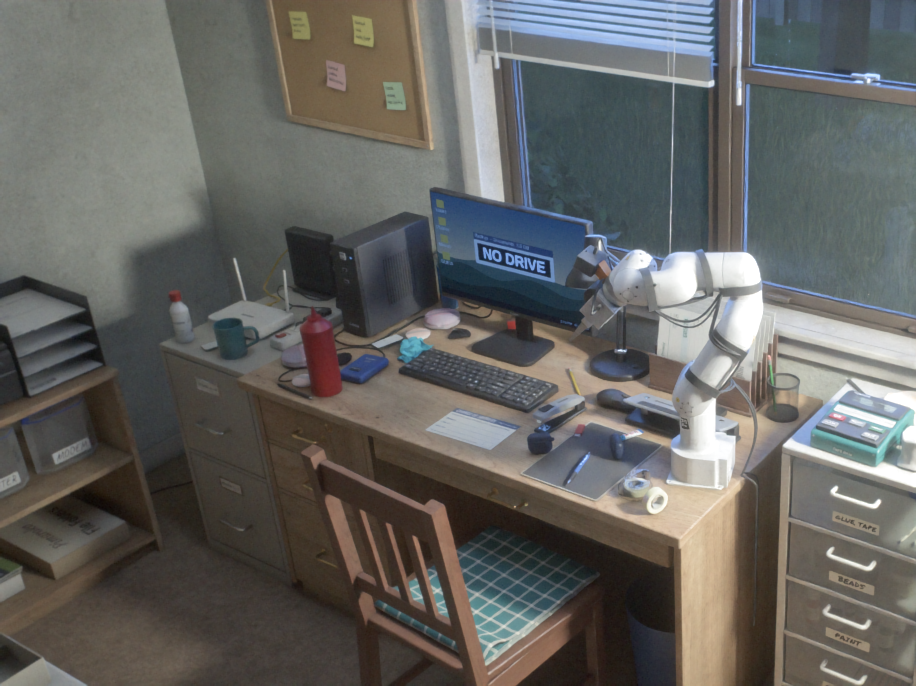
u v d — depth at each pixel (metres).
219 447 3.376
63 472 3.394
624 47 2.877
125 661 3.208
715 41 2.838
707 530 2.557
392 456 2.891
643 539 2.520
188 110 3.863
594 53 2.929
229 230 4.022
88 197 3.640
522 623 2.610
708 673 2.758
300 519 3.246
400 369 3.078
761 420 2.844
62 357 3.280
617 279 2.368
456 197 3.099
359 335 3.294
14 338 3.127
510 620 2.622
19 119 3.404
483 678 2.478
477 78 3.164
